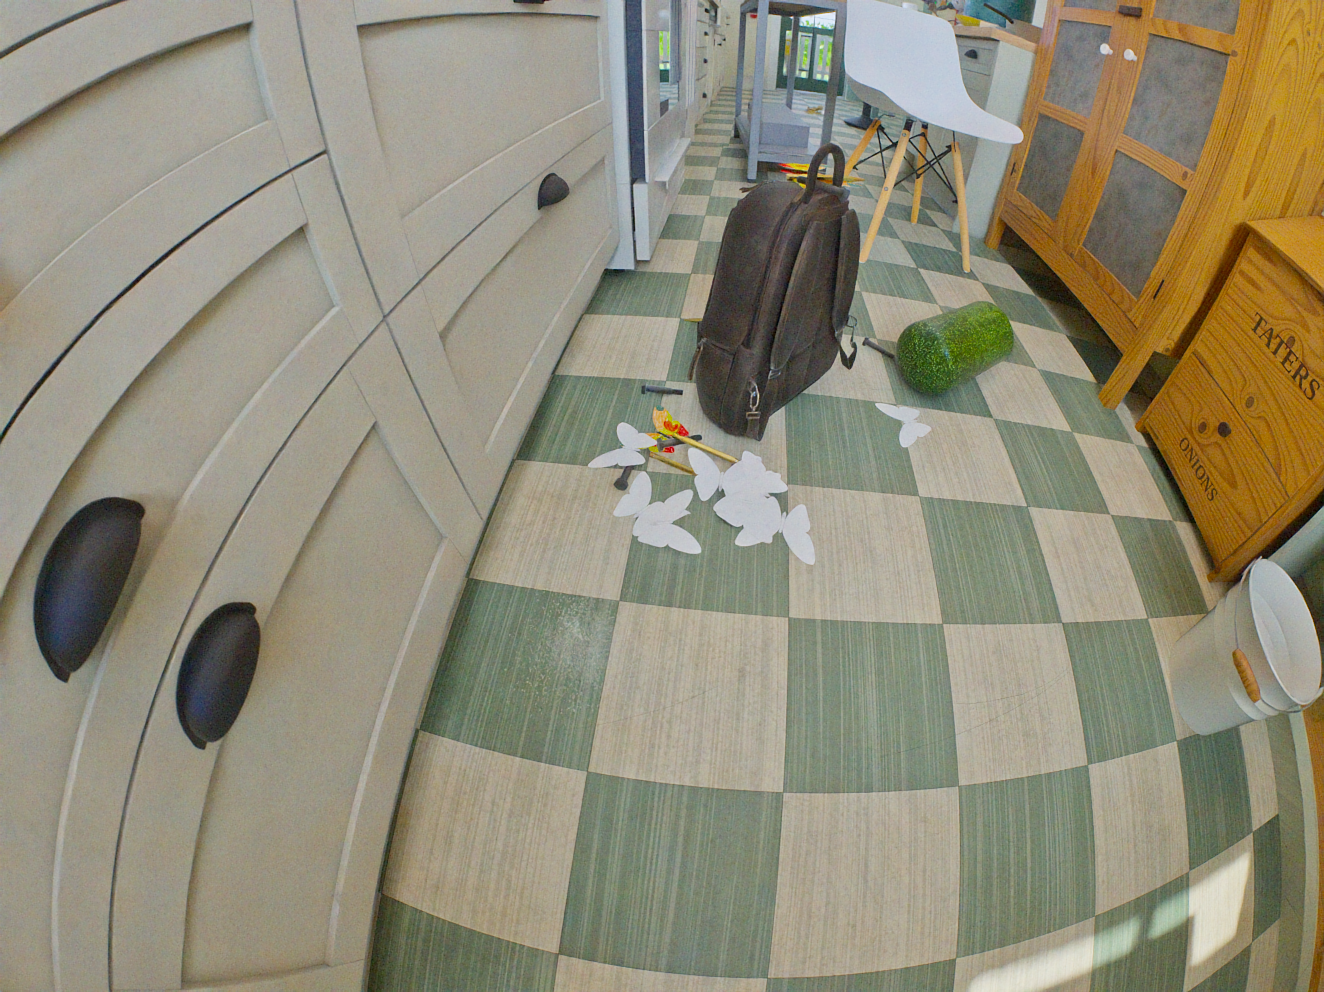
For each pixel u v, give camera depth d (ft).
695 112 7.311
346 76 0.700
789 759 1.672
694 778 1.628
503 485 2.501
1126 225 2.589
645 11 2.225
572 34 1.890
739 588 2.153
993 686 1.811
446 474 1.584
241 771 0.640
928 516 2.411
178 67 0.294
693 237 4.525
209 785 0.538
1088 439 2.848
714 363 2.501
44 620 0.236
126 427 0.435
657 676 1.890
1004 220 4.554
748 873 1.390
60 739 0.221
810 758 1.672
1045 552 2.253
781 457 2.655
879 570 2.209
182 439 0.567
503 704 1.779
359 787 1.050
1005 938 1.086
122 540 0.390
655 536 2.306
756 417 2.486
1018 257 4.967
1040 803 1.441
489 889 1.293
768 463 2.625
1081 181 3.029
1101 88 2.351
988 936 1.109
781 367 2.416
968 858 1.346
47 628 0.237
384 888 1.215
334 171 0.799
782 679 1.885
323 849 0.836
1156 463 2.725
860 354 3.300
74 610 0.282
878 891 1.310
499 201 1.641
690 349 3.271
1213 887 0.865
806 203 1.885
